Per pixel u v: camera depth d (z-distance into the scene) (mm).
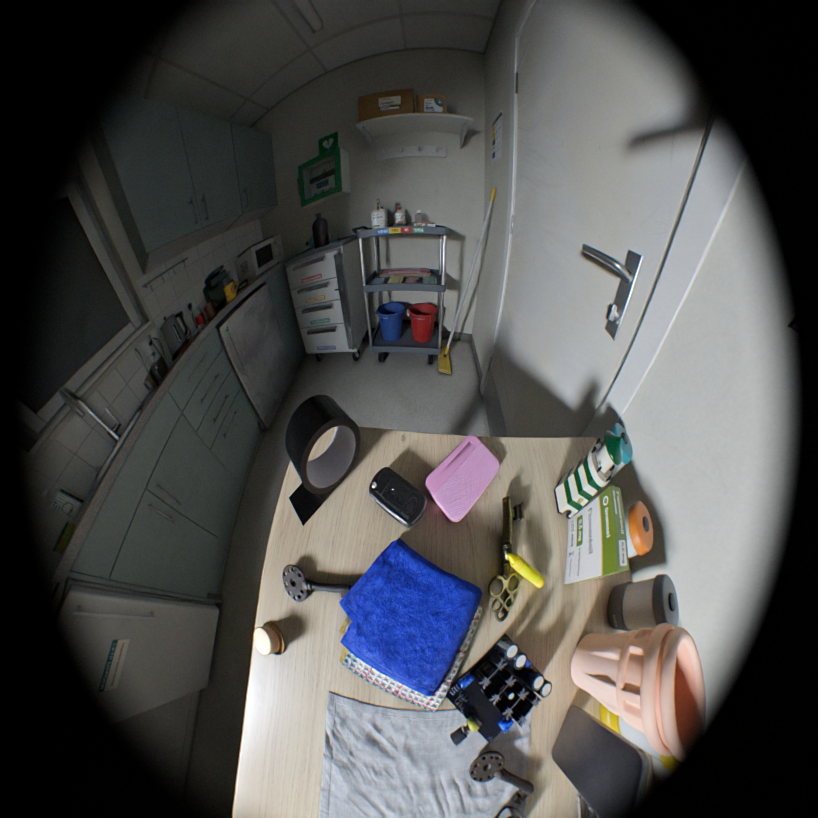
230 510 722
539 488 220
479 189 867
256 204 652
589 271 229
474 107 358
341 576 169
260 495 902
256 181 524
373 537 202
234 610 366
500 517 207
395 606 132
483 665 88
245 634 305
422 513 207
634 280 94
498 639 107
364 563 182
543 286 485
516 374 797
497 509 214
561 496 190
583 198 147
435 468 256
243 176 386
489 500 223
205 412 552
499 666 72
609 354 213
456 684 77
